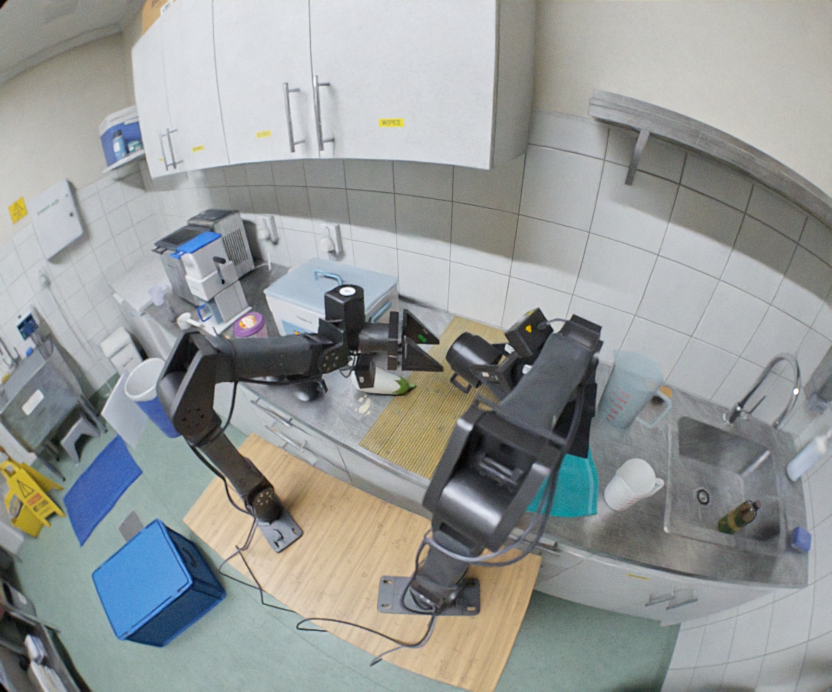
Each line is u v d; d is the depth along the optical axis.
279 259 1.488
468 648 0.420
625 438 0.779
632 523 0.599
